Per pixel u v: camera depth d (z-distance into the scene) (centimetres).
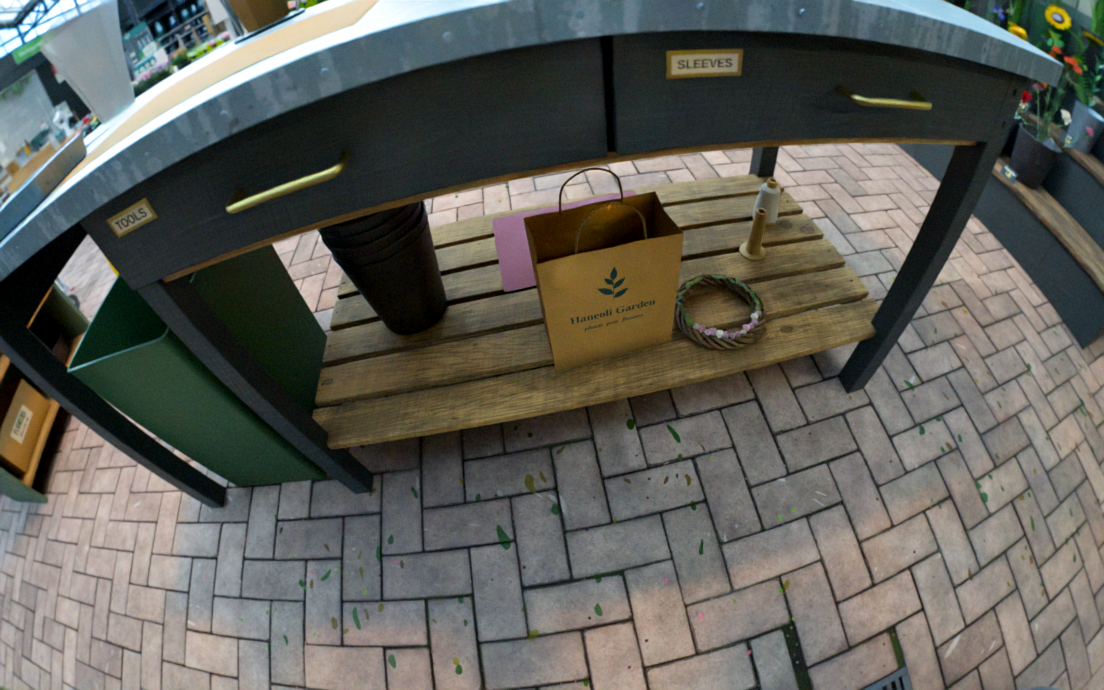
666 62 35.4
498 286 105.4
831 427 95.0
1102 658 31.9
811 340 85.3
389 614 79.8
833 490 85.3
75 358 56.2
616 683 68.0
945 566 67.6
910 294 71.3
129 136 29.6
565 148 41.4
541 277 69.2
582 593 80.4
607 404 107.6
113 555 85.9
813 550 78.0
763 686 62.7
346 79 28.8
